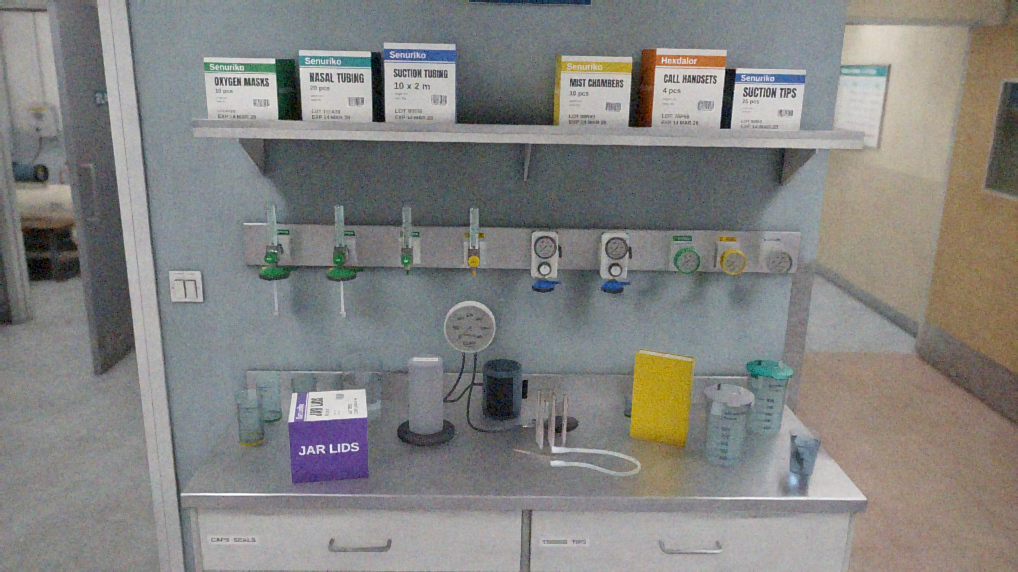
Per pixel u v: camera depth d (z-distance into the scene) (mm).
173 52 1989
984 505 3450
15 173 7478
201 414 2253
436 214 2112
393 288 2165
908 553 3096
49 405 4232
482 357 2224
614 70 1817
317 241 2107
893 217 5934
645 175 2095
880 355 5230
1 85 7583
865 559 3053
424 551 1799
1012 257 4286
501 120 2050
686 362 1938
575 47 2005
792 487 1819
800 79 1829
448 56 1802
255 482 1792
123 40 1968
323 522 1774
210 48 1988
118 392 4413
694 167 2092
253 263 2120
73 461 3659
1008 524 3309
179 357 2206
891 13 4648
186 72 2003
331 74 1807
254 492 1751
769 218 2133
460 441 2005
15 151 7682
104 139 4655
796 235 2129
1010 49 4327
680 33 2001
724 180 2103
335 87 1815
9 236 5341
